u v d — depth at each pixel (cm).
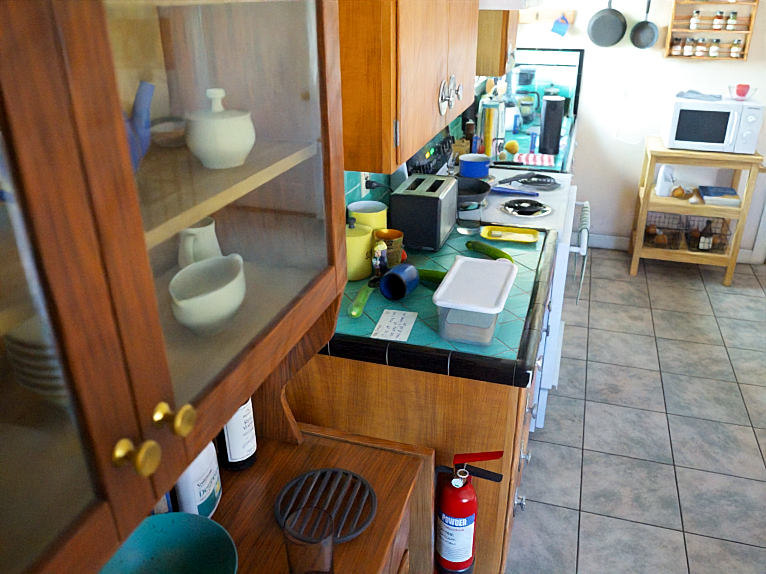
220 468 119.5
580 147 421.6
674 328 337.7
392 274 162.1
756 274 401.4
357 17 117.9
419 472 119.0
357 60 121.3
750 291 378.7
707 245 384.5
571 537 208.7
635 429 260.1
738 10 362.2
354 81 123.2
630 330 336.1
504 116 342.0
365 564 99.2
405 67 125.5
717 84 381.4
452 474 156.9
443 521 148.7
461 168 271.7
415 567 141.3
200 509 104.7
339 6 118.0
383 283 167.4
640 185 411.8
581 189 432.9
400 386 150.5
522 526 213.3
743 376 295.0
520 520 215.8
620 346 321.1
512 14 272.3
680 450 247.8
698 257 384.2
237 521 107.4
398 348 144.4
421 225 193.2
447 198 197.5
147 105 73.6
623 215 431.5
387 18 116.3
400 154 130.0
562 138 349.7
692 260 386.1
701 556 200.6
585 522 214.6
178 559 96.2
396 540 113.9
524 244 204.0
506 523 162.3
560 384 290.5
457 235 211.6
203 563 95.1
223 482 116.0
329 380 156.4
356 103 124.9
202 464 103.6
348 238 172.9
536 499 224.7
